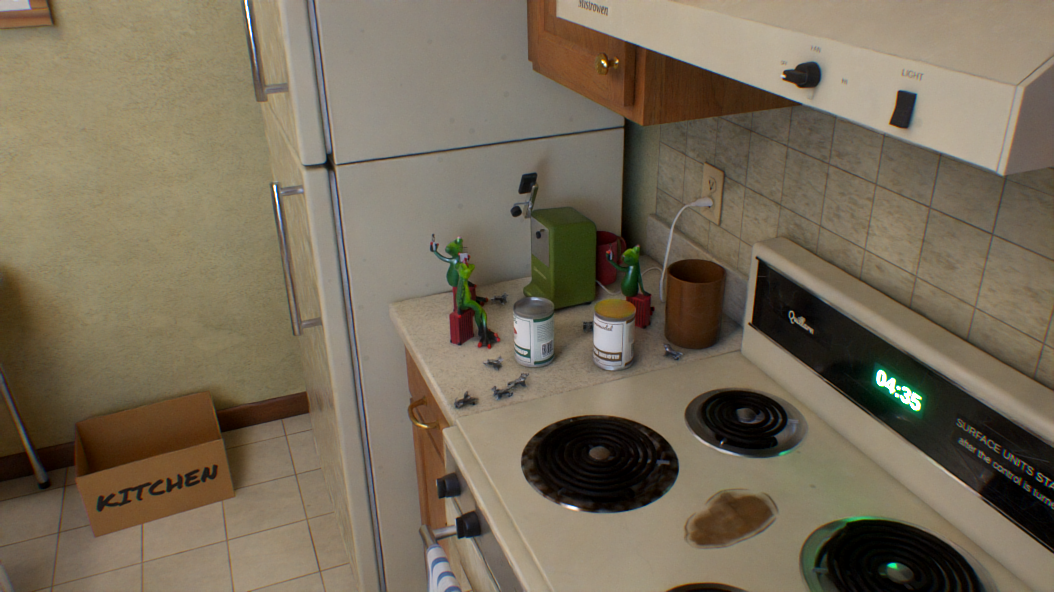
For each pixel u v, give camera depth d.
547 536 1.183
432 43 1.663
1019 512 1.078
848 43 0.697
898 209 1.281
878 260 1.339
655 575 1.115
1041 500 1.043
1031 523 1.064
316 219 1.721
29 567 2.422
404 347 1.917
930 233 1.232
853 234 1.381
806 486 1.266
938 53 0.627
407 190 1.768
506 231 1.893
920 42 0.648
